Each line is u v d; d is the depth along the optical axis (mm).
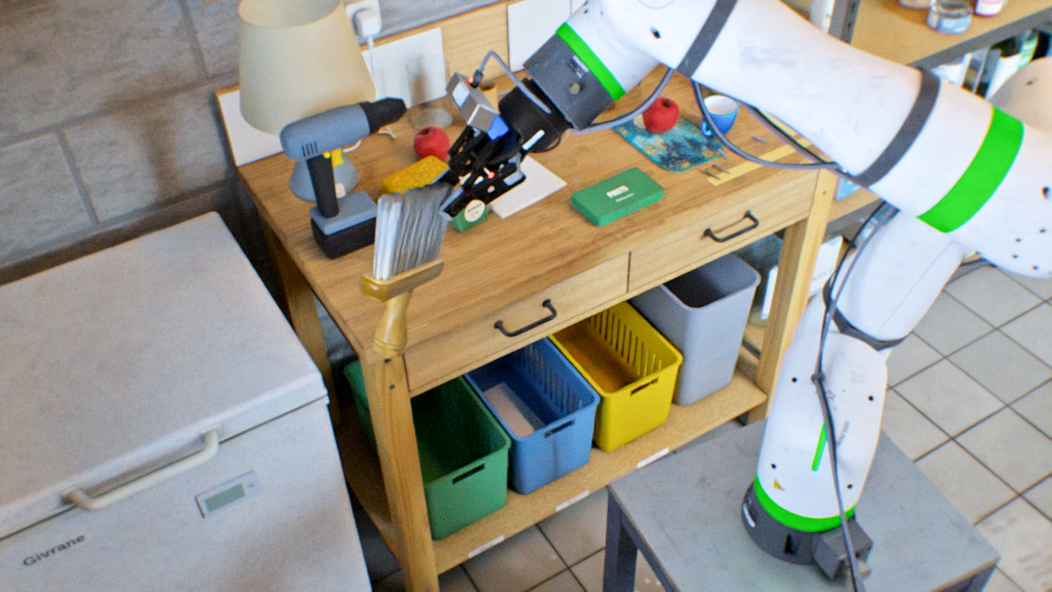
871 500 1420
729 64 928
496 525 2127
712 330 2187
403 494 1824
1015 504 2314
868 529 1385
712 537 1384
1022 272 961
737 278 2243
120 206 1801
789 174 1811
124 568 1542
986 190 912
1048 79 1043
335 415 2307
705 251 1872
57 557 1455
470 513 2098
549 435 2294
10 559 1410
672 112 1837
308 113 1586
